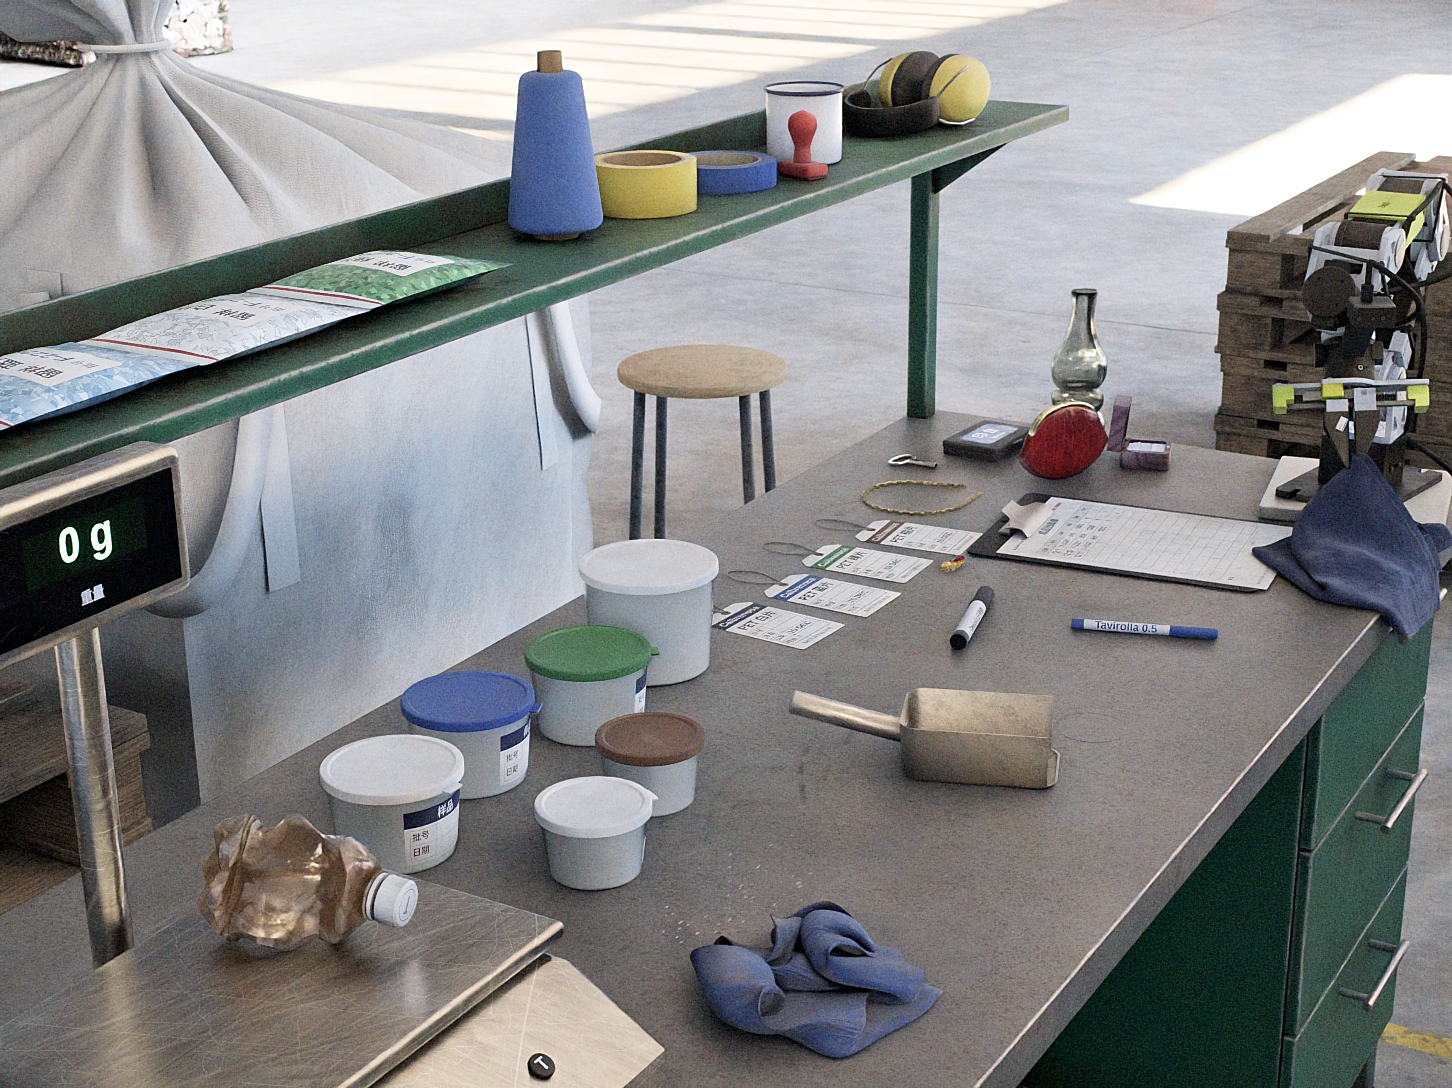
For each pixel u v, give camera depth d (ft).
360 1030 4.402
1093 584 7.701
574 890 5.653
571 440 10.622
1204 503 8.522
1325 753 7.618
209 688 8.713
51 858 7.839
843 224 27.816
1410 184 8.312
